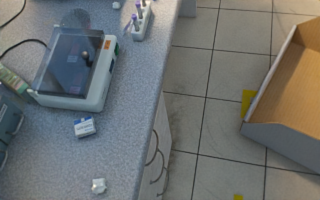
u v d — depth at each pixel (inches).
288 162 56.06
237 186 55.26
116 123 30.61
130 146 29.27
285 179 54.72
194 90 65.61
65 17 38.52
